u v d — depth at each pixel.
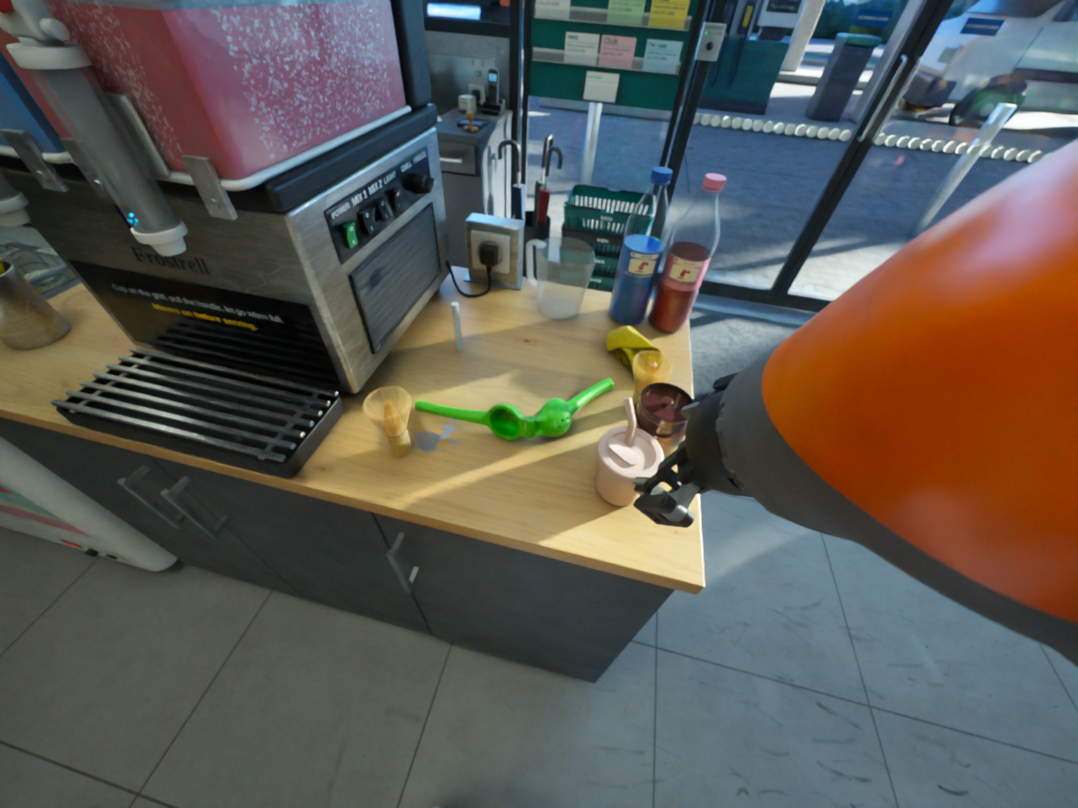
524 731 1.067
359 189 0.531
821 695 1.156
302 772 0.992
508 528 0.521
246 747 1.018
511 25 1.854
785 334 2.376
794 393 0.153
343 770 0.998
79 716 1.042
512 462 0.593
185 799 0.950
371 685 1.119
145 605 1.227
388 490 0.550
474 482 0.566
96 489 0.873
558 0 1.702
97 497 0.917
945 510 0.104
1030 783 1.047
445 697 1.109
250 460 0.536
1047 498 0.084
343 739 1.038
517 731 1.066
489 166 1.922
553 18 1.743
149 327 0.624
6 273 0.648
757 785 1.017
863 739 1.092
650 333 0.831
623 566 0.495
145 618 1.203
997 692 1.183
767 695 1.149
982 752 1.085
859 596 1.354
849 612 1.317
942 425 0.097
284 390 0.643
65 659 1.124
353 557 0.787
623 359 0.744
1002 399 0.085
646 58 1.766
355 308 0.577
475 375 0.717
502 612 0.812
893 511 0.120
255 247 0.468
